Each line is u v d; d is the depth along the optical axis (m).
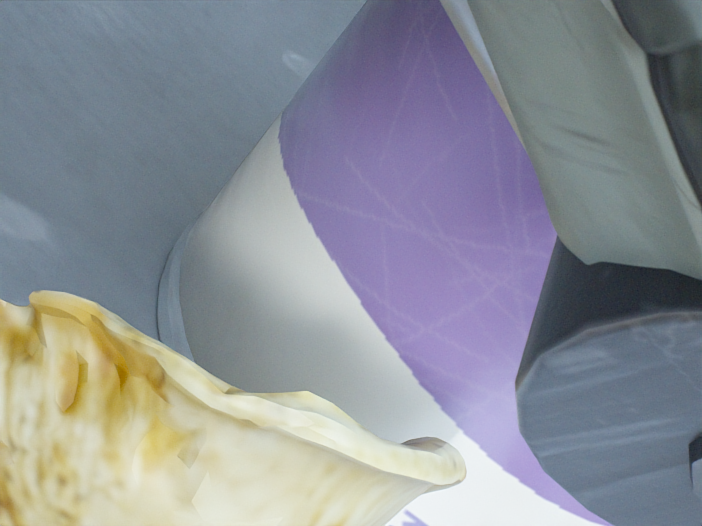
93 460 0.144
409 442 0.158
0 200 0.223
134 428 0.144
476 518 0.201
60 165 0.235
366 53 0.202
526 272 0.185
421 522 0.202
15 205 0.224
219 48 0.279
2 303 0.149
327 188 0.201
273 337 0.205
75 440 0.145
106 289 0.223
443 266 0.190
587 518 0.200
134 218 0.237
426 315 0.192
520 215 0.184
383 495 0.151
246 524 0.146
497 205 0.185
